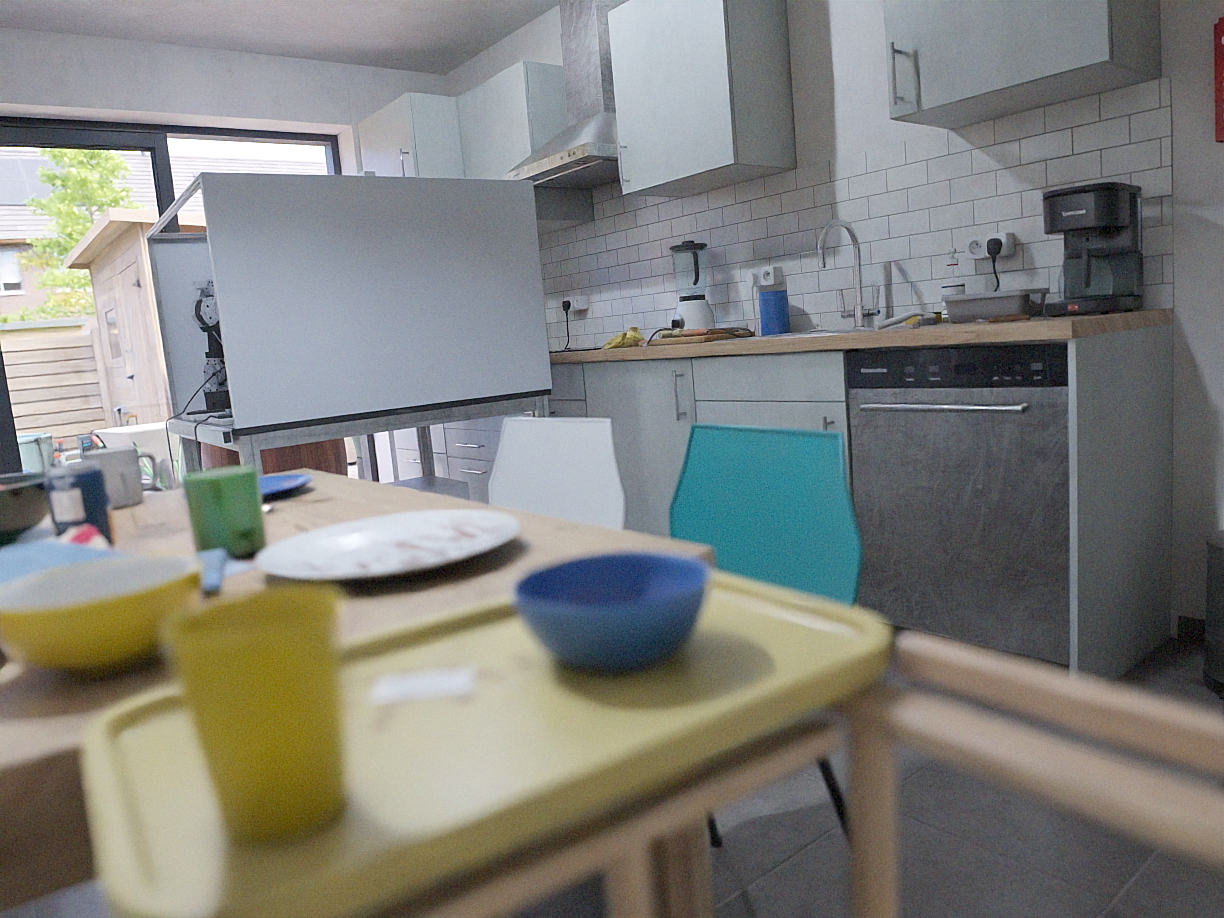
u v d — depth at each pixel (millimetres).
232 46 4114
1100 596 2024
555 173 3556
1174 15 2102
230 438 2426
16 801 482
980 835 1551
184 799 404
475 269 2767
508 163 3936
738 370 2662
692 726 412
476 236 2761
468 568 830
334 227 2496
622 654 494
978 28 2174
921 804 1670
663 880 845
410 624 602
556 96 3850
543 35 4118
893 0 2343
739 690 475
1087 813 377
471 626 621
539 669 532
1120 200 2053
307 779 361
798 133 3060
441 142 4164
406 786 401
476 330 2784
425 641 599
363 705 499
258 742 349
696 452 1429
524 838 364
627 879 410
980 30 2171
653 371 2973
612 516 1645
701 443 1421
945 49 2252
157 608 600
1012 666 448
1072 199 2083
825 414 2427
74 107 3773
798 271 3149
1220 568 1945
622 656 495
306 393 2482
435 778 406
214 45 4075
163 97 3995
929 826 1597
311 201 2452
